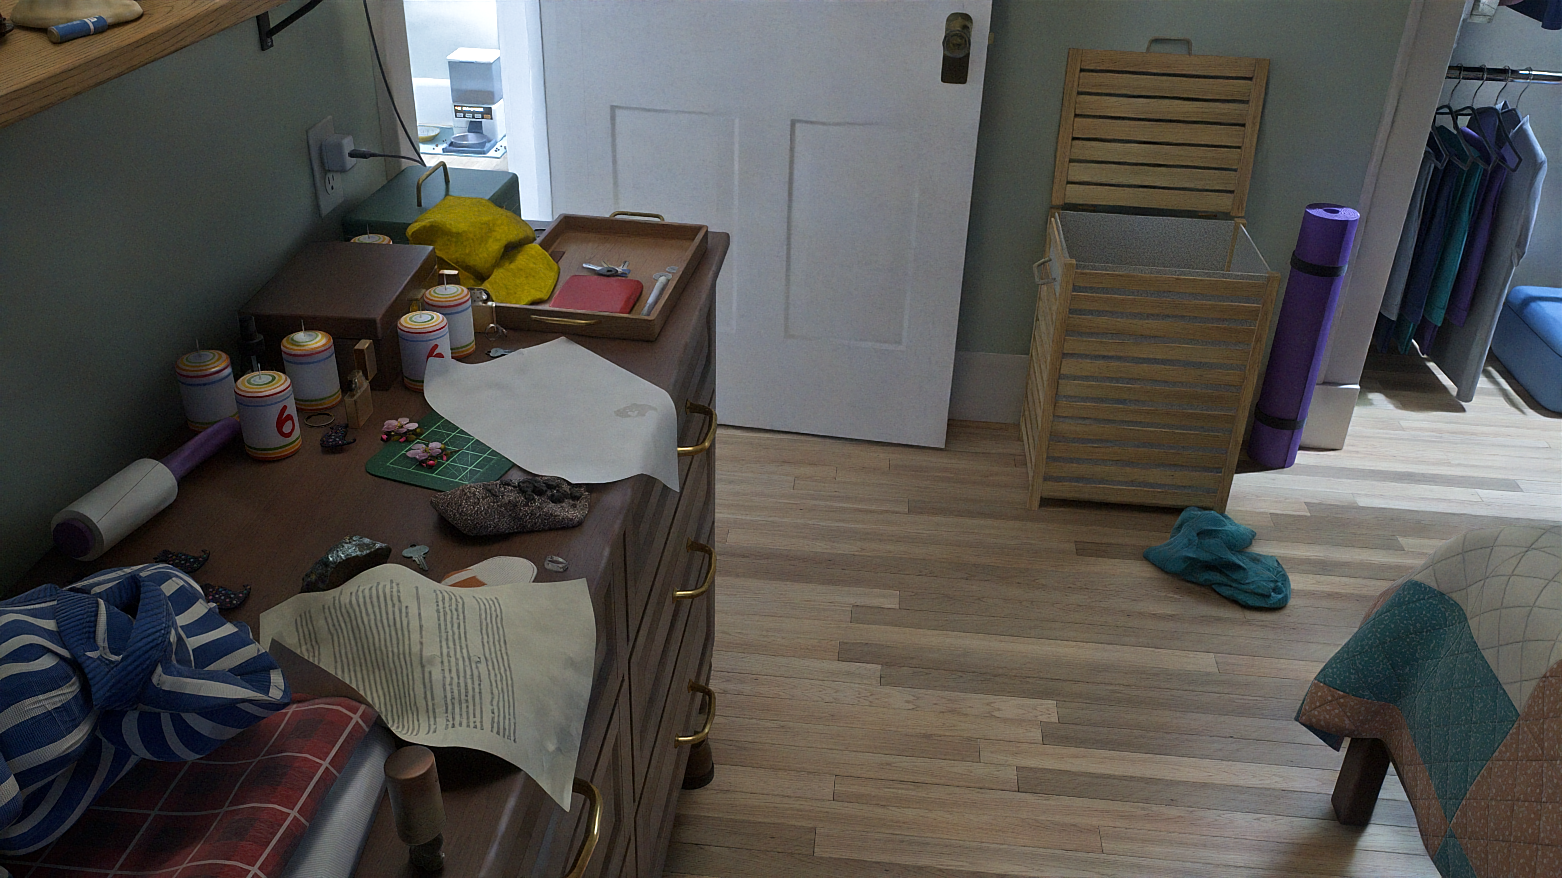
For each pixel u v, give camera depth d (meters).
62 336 1.136
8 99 0.741
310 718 0.824
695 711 1.953
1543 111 3.386
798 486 2.855
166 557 1.071
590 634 1.022
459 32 5.040
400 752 0.780
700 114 2.715
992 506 2.807
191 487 1.186
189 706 0.713
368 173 1.775
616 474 1.226
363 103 1.742
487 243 1.588
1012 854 1.946
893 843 1.958
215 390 1.251
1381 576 2.619
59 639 0.705
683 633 1.768
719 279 2.890
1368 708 1.828
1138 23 2.671
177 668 0.710
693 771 2.025
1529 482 2.970
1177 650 2.389
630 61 2.679
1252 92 2.685
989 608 2.484
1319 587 2.579
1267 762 2.137
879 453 2.994
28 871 0.719
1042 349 2.774
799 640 2.380
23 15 0.861
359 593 0.970
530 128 2.824
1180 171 2.754
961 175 2.680
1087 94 2.752
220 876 0.702
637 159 2.783
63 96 0.790
